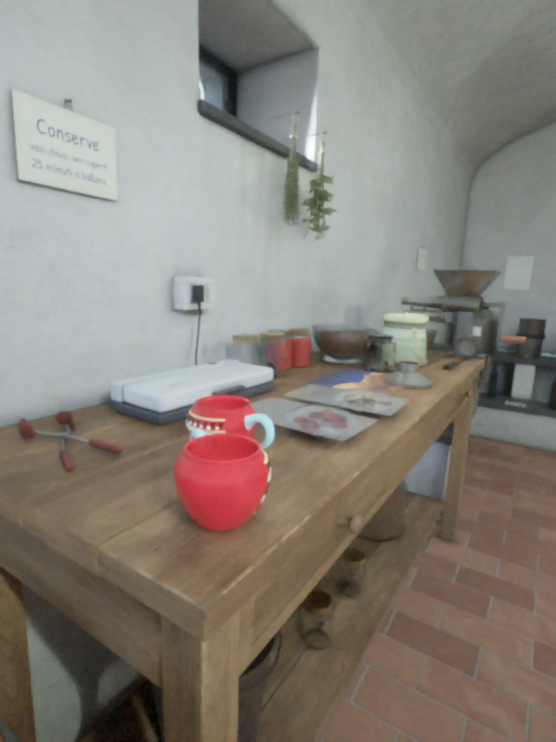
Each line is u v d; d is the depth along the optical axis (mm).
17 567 624
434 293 3380
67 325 851
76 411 867
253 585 413
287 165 1313
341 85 1654
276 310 1484
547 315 3750
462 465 1876
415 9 1830
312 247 1637
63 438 698
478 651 1365
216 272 1198
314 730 935
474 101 2817
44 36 744
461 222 3885
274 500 535
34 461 624
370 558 1541
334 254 1802
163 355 1075
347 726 1116
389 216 2300
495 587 1665
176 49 981
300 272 1588
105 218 890
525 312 3837
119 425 792
